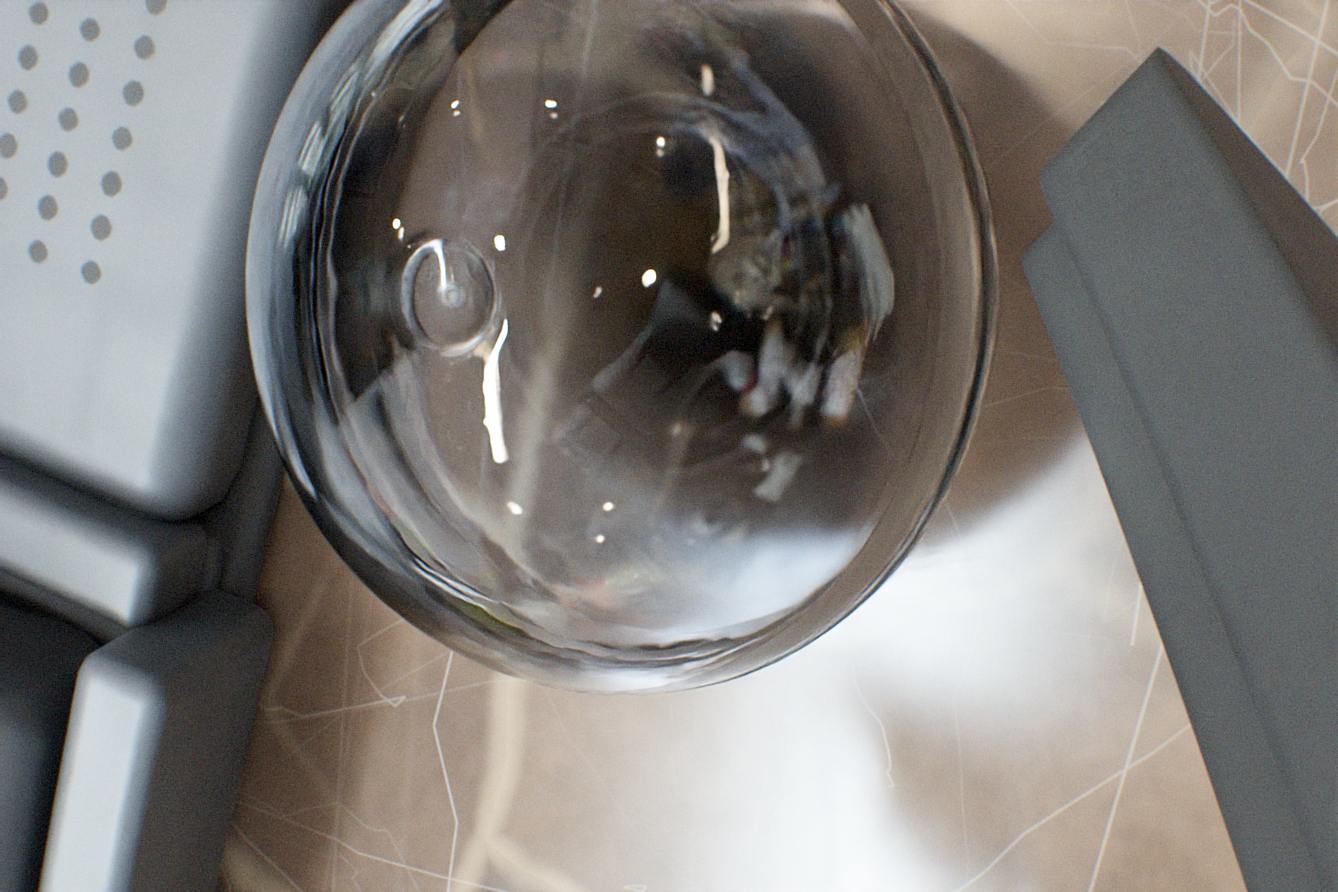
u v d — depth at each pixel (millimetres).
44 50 146
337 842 170
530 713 161
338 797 169
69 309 149
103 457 150
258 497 161
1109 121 54
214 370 149
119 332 148
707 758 155
